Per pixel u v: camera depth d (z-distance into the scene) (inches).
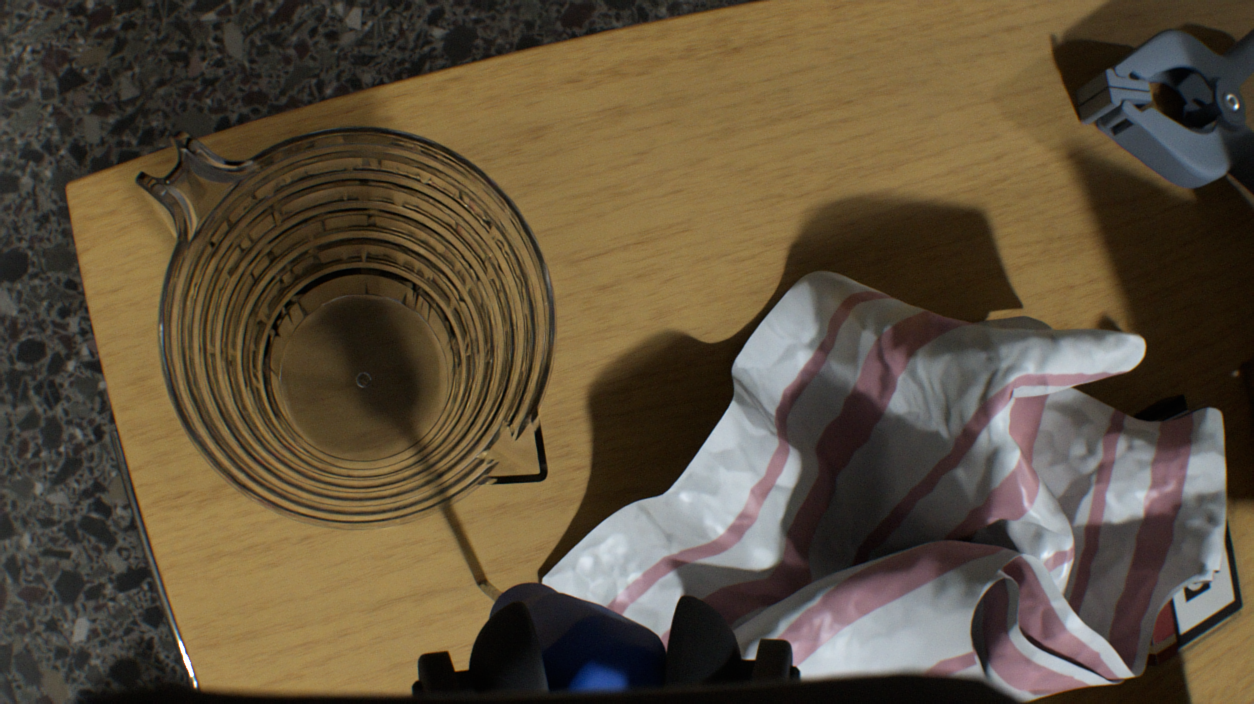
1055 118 19.06
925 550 13.92
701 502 14.43
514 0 48.80
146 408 14.60
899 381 15.38
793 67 17.86
